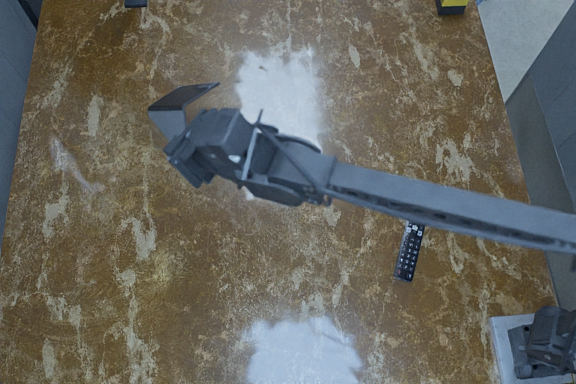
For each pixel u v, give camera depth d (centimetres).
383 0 135.5
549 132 177.0
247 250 108.3
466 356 100.3
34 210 111.5
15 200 112.4
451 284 105.8
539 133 183.7
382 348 100.7
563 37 162.6
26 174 114.9
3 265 106.7
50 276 105.9
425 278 106.3
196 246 108.6
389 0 135.5
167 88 124.1
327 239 109.4
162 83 124.7
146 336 101.3
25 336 101.1
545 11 234.6
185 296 104.4
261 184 62.3
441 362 99.8
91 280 105.6
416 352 100.5
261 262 107.3
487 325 102.6
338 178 61.0
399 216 54.2
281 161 62.5
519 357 95.9
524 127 194.1
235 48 129.0
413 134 119.7
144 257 107.6
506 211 54.9
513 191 114.2
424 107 122.6
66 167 115.6
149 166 115.9
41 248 108.2
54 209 111.7
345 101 123.2
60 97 122.9
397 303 104.2
